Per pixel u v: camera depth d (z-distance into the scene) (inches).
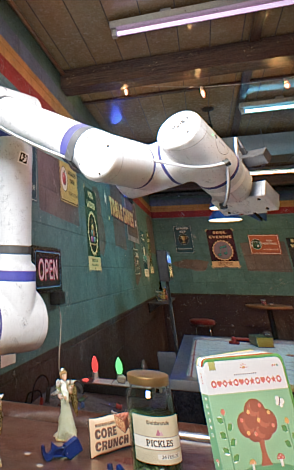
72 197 115.94
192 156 33.31
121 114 161.65
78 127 37.46
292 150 170.86
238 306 272.57
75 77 123.39
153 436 30.12
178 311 283.59
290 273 269.25
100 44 111.50
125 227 192.93
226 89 138.88
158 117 164.65
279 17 99.24
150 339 208.17
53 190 101.24
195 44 111.28
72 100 135.52
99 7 95.77
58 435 36.53
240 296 274.22
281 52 104.69
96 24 102.41
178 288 288.73
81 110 145.77
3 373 63.46
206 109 153.60
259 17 97.66
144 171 34.57
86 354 104.44
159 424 30.35
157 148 36.46
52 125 39.31
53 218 97.80
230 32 105.59
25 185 51.12
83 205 126.37
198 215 301.55
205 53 111.75
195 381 101.41
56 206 101.38
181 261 294.32
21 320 44.66
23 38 98.95
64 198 108.55
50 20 100.85
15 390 66.17
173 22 94.45
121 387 75.04
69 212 111.00
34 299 46.98
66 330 93.42
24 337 44.54
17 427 39.51
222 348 149.23
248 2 88.93
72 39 109.14
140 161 34.28
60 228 101.52
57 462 32.38
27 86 95.93
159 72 114.44
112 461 32.59
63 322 92.43
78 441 33.41
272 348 149.67
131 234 206.32
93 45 112.01
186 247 296.46
